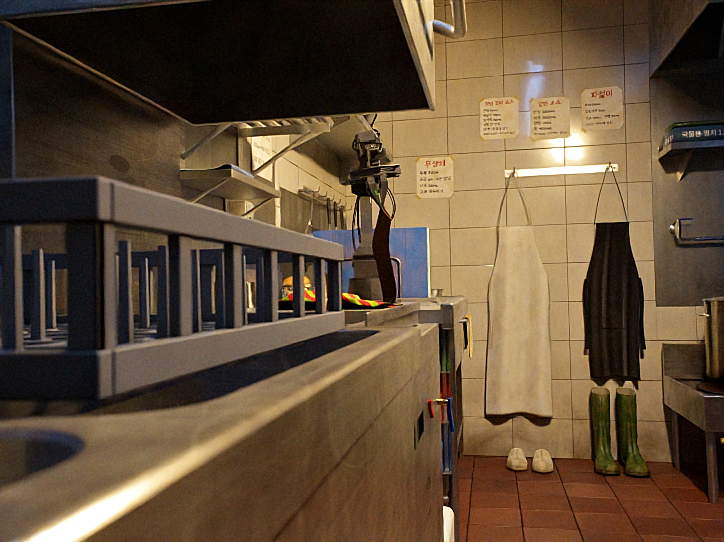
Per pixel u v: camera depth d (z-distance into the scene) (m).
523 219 3.548
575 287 3.489
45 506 0.154
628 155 3.456
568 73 3.523
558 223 3.513
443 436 2.430
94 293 0.298
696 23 3.400
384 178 1.912
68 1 0.946
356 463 0.457
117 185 0.313
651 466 3.320
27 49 1.053
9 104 1.018
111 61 1.251
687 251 3.391
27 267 0.853
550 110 3.534
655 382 3.405
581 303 3.481
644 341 3.356
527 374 3.495
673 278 3.400
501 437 3.542
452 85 3.637
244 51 1.569
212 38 1.586
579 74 3.512
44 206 0.302
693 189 3.393
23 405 0.332
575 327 3.484
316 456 0.333
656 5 3.289
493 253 3.573
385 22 1.507
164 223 0.356
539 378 3.448
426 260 2.536
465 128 3.618
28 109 1.049
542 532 2.452
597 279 3.411
